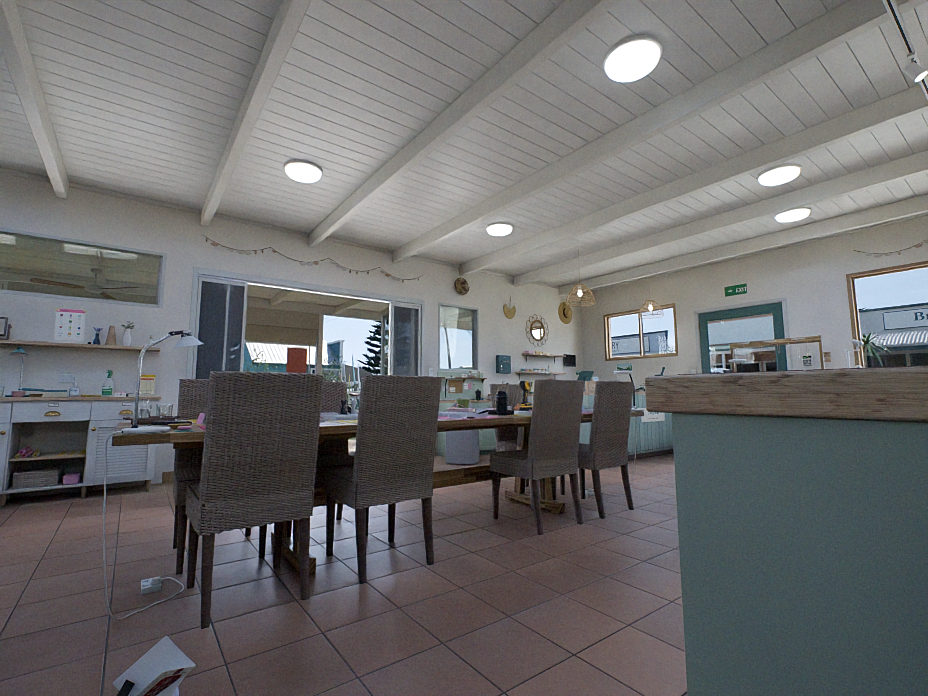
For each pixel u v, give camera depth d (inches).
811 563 10.85
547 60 106.84
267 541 106.71
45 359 159.64
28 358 157.01
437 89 116.98
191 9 92.53
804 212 191.44
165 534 112.10
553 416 116.40
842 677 10.25
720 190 175.49
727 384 12.50
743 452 12.20
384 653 60.65
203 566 68.86
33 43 101.45
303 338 323.56
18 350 147.53
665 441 255.89
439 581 83.85
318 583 83.04
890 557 9.74
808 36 95.79
